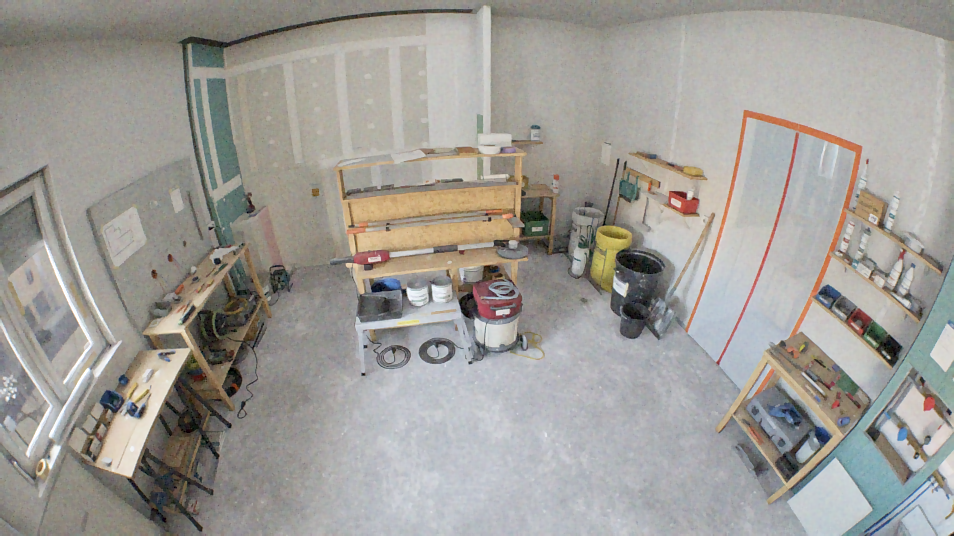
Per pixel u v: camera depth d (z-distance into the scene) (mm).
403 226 2280
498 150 2208
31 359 526
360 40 2881
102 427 885
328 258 4063
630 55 3018
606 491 1677
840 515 852
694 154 2522
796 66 1291
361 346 2366
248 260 2747
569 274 3875
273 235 3661
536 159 4095
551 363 2661
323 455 1863
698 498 1522
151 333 1537
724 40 1808
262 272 3360
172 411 1724
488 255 2557
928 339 567
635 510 1540
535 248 4476
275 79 2837
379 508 1592
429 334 2978
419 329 3037
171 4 969
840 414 1023
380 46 2970
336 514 1520
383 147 3557
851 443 973
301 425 2047
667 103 2696
